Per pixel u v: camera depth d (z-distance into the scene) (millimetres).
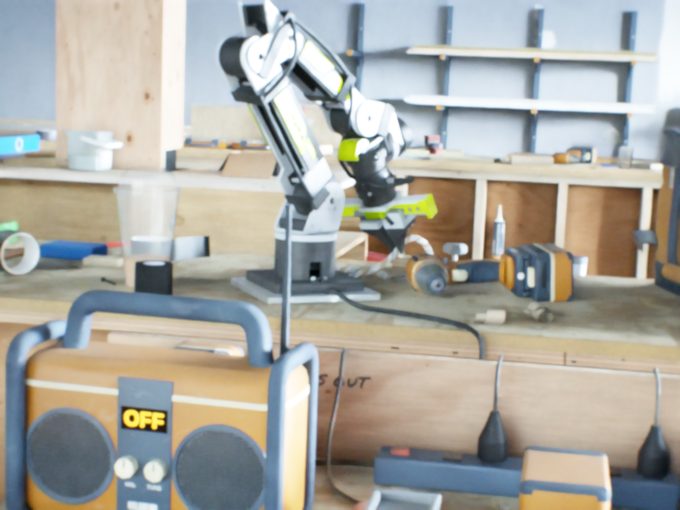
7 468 1234
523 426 1465
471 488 1402
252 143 5859
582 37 9260
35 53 10072
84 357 1231
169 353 1258
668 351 1559
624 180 5473
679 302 1905
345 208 1989
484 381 1467
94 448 1224
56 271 1965
